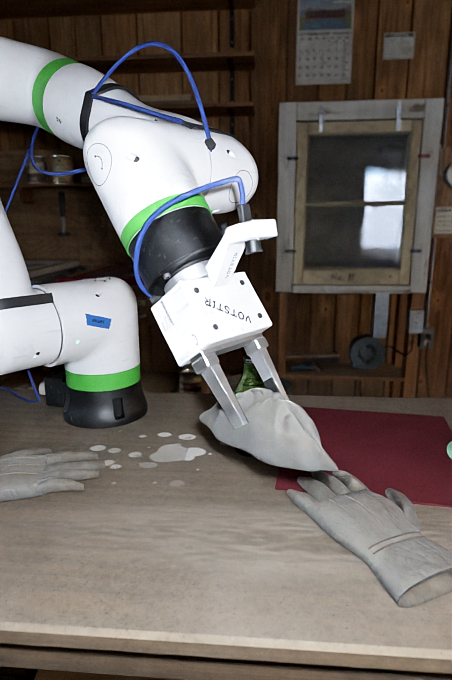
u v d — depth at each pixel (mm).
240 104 2362
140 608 461
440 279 2716
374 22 2440
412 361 2469
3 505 629
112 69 671
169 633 434
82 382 849
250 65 2461
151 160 502
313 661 423
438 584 476
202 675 519
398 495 601
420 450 761
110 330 827
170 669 520
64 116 747
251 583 492
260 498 641
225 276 500
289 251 2356
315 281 2389
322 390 2929
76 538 563
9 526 586
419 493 643
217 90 2576
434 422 864
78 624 443
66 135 775
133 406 885
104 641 437
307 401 978
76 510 617
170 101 2562
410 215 2278
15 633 443
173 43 2539
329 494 600
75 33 2575
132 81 2600
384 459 734
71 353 790
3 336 700
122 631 437
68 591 483
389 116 2183
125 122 513
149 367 2986
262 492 655
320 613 454
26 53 778
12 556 534
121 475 701
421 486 659
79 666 530
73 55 2593
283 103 2207
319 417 889
